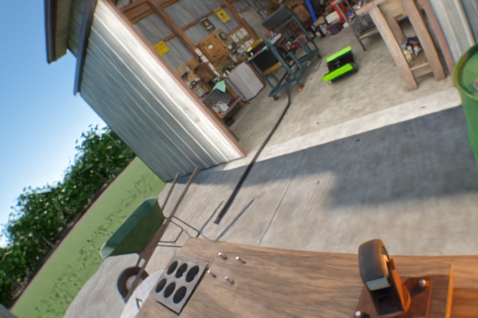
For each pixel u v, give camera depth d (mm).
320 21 5969
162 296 765
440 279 254
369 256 259
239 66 5859
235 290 516
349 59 3085
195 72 5690
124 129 5004
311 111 3097
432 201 1104
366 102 2309
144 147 5107
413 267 295
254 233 2041
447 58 1397
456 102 1405
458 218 931
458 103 1384
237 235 2188
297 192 2060
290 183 2235
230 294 516
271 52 3926
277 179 2448
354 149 1928
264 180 2617
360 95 2497
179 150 4322
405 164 1422
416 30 1538
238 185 2889
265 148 3238
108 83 3964
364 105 2296
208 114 3201
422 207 1129
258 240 1934
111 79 3824
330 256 504
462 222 903
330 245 1412
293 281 433
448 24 1260
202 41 5649
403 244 1070
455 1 1132
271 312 409
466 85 563
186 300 669
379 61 2761
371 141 1840
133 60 3167
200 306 546
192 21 5975
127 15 4818
